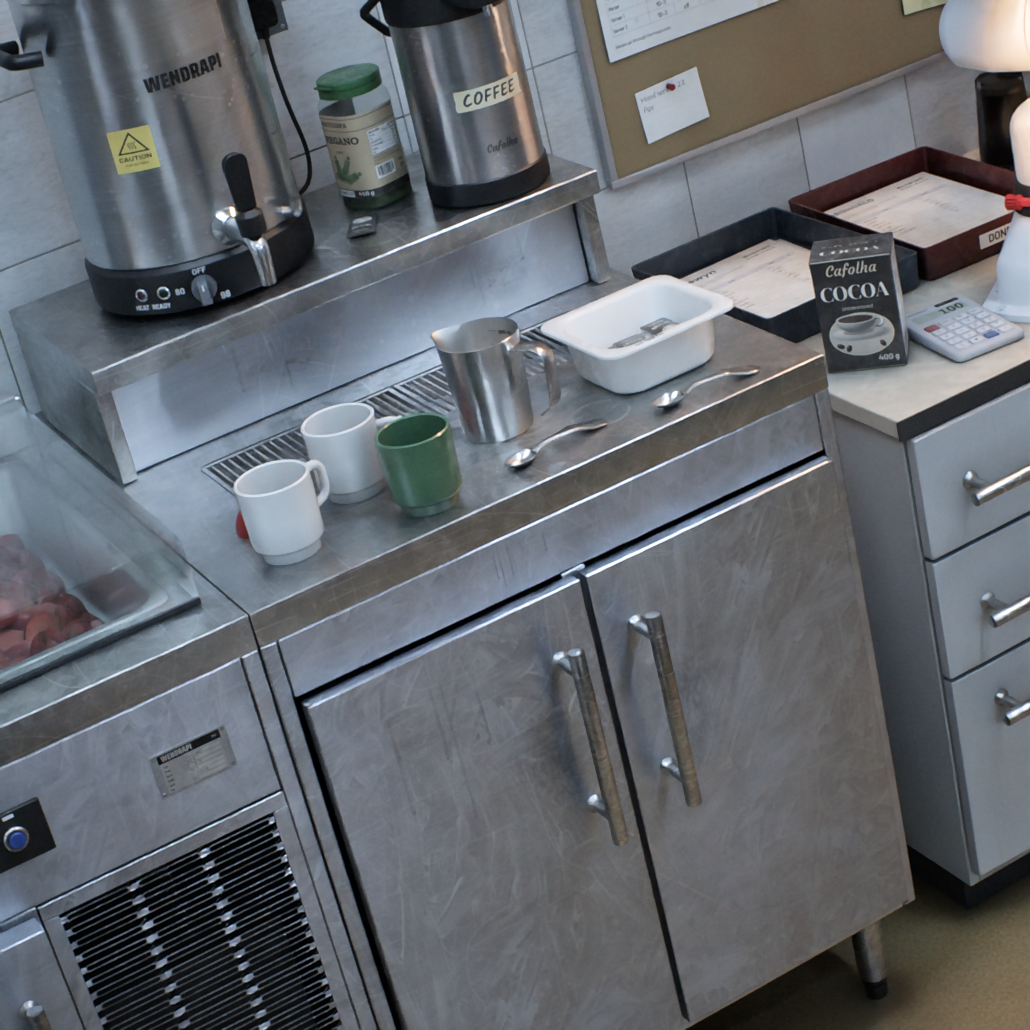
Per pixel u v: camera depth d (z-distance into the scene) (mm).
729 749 2660
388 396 2753
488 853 2539
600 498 2496
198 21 2577
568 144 3219
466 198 2806
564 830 2580
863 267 2820
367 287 2786
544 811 2559
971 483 2798
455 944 2555
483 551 2444
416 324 2832
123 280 2692
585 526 2497
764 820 2719
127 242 2665
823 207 3359
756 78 3315
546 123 3192
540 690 2508
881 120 3462
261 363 2748
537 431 2568
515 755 2517
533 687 2502
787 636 2651
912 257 3049
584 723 2494
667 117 3261
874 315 2846
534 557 2477
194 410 2725
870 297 2836
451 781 2487
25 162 2857
